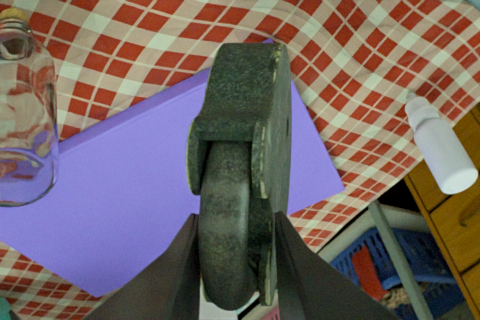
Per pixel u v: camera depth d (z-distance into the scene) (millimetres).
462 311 2175
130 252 453
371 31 351
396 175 485
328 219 512
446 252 1730
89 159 360
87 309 531
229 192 157
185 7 303
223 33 324
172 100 339
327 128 410
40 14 285
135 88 338
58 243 421
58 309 518
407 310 2267
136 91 340
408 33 359
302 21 332
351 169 462
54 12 287
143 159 373
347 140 430
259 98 178
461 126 1770
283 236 167
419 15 348
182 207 424
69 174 366
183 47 324
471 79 411
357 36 352
